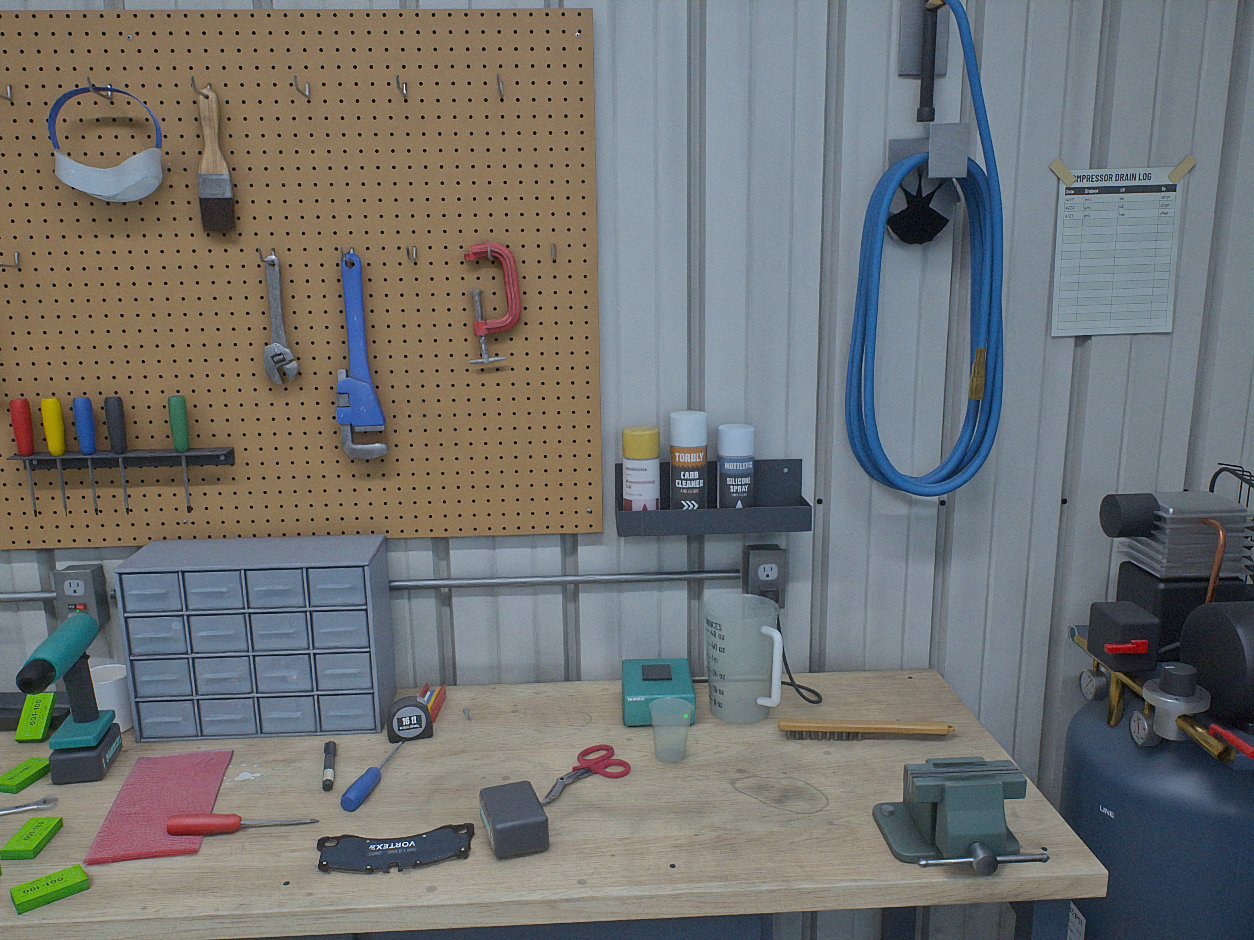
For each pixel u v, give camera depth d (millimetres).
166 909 1279
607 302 1771
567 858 1372
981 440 1765
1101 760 1608
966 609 1937
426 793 1539
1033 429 1864
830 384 1835
